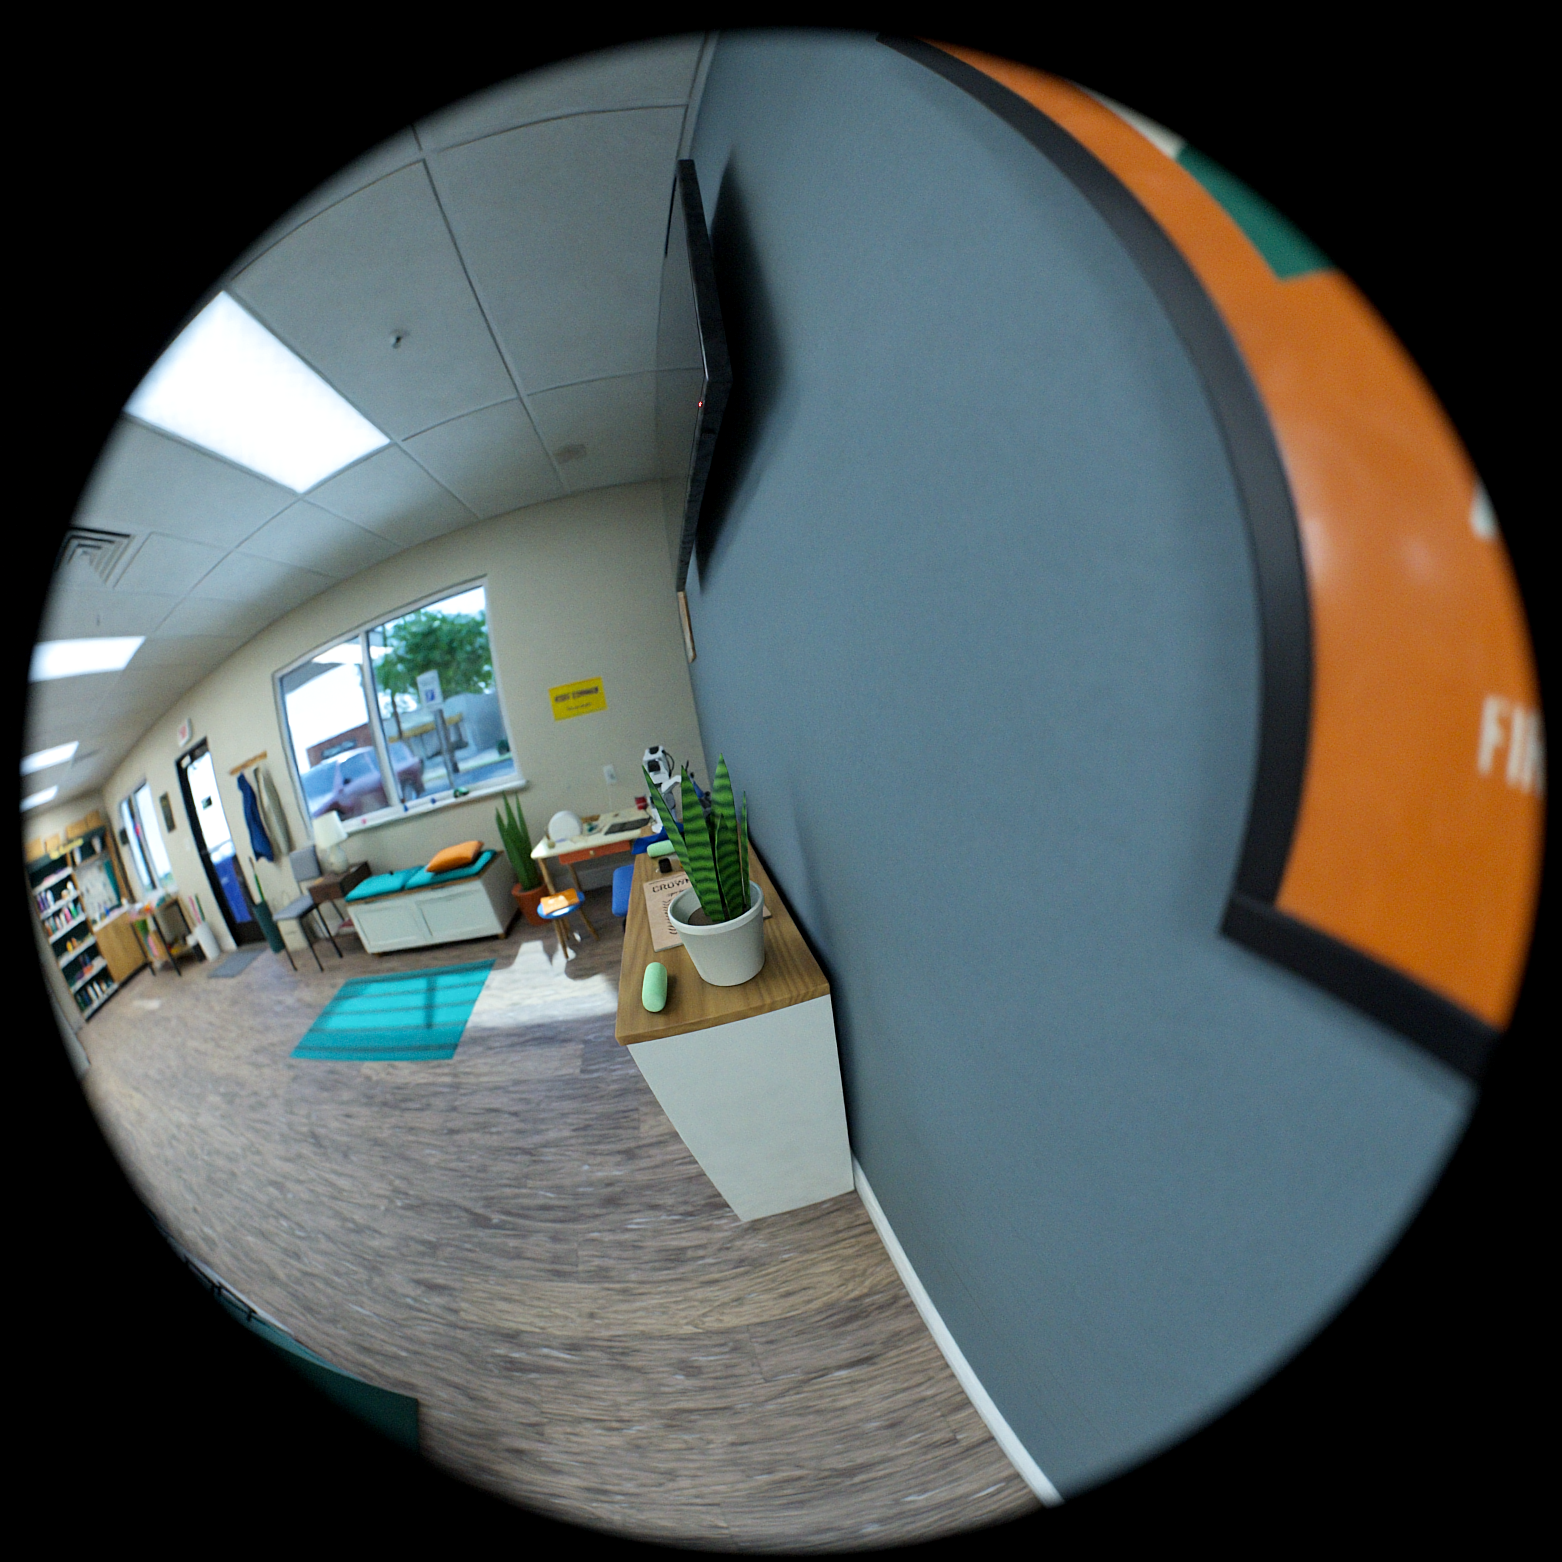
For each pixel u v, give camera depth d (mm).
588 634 2341
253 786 1663
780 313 231
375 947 1843
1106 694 120
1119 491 86
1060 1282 120
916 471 178
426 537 1808
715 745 1689
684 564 882
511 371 864
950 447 148
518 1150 856
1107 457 83
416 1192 586
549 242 359
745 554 563
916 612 221
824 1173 695
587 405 1259
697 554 1083
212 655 1132
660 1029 490
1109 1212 106
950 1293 296
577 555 2197
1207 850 89
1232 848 79
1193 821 93
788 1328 408
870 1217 672
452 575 1977
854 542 264
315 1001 1350
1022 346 86
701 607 1223
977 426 128
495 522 1975
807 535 337
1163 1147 89
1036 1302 135
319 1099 756
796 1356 336
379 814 2170
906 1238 468
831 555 304
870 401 186
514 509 1990
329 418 521
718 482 630
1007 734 177
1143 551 87
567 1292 444
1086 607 117
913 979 326
